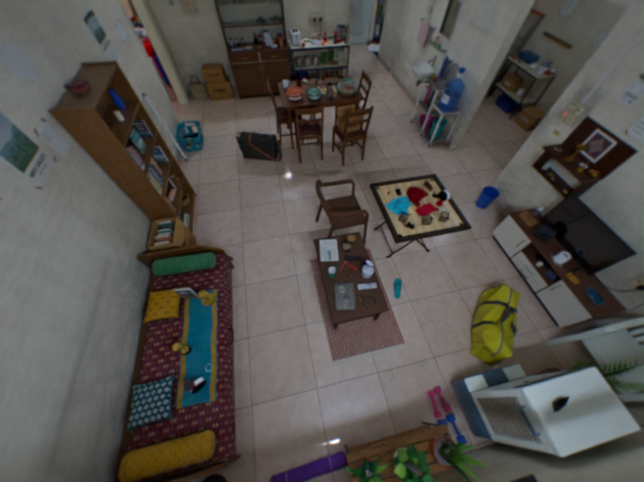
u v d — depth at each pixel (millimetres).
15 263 1391
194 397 1915
